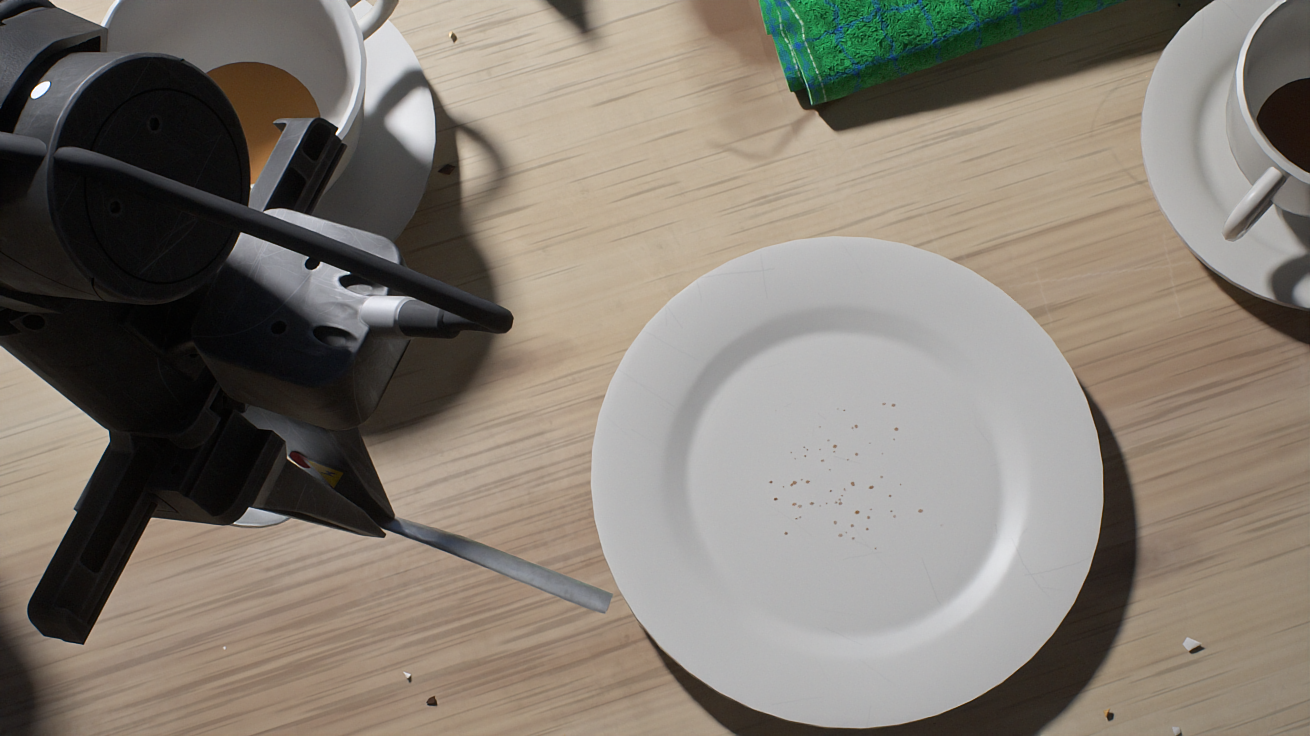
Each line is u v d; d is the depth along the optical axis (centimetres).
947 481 112.4
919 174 116.9
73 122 71.7
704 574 110.9
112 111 72.5
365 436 113.1
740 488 112.1
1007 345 113.4
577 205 116.1
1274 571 112.5
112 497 83.7
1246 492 113.4
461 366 114.0
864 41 116.0
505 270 115.2
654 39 118.3
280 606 111.0
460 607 111.2
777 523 111.7
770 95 117.7
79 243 72.0
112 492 83.2
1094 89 118.2
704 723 110.2
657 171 116.6
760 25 118.5
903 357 113.8
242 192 75.6
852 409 113.2
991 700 110.7
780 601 110.9
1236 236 111.4
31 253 72.9
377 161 115.3
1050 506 111.7
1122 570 112.4
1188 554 112.6
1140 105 118.0
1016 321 113.5
